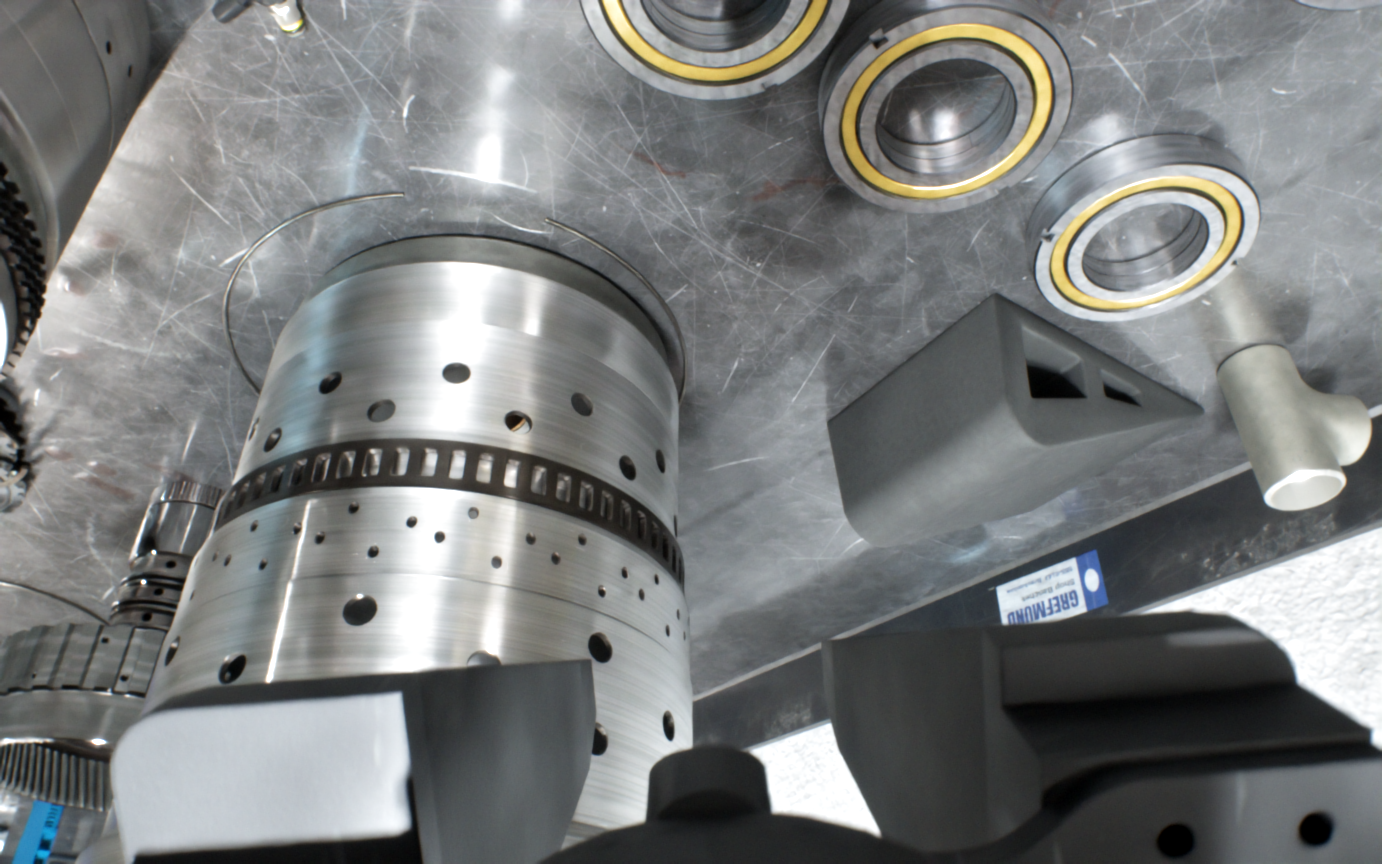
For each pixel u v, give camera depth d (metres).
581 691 0.157
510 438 0.447
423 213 0.510
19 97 0.331
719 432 0.670
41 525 0.766
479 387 0.456
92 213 0.508
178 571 0.682
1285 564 0.671
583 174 0.490
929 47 0.409
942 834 0.117
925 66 0.441
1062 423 0.544
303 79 0.445
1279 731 0.085
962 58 0.413
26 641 0.593
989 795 0.102
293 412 0.465
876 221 0.516
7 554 0.803
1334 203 0.506
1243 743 0.084
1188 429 0.670
